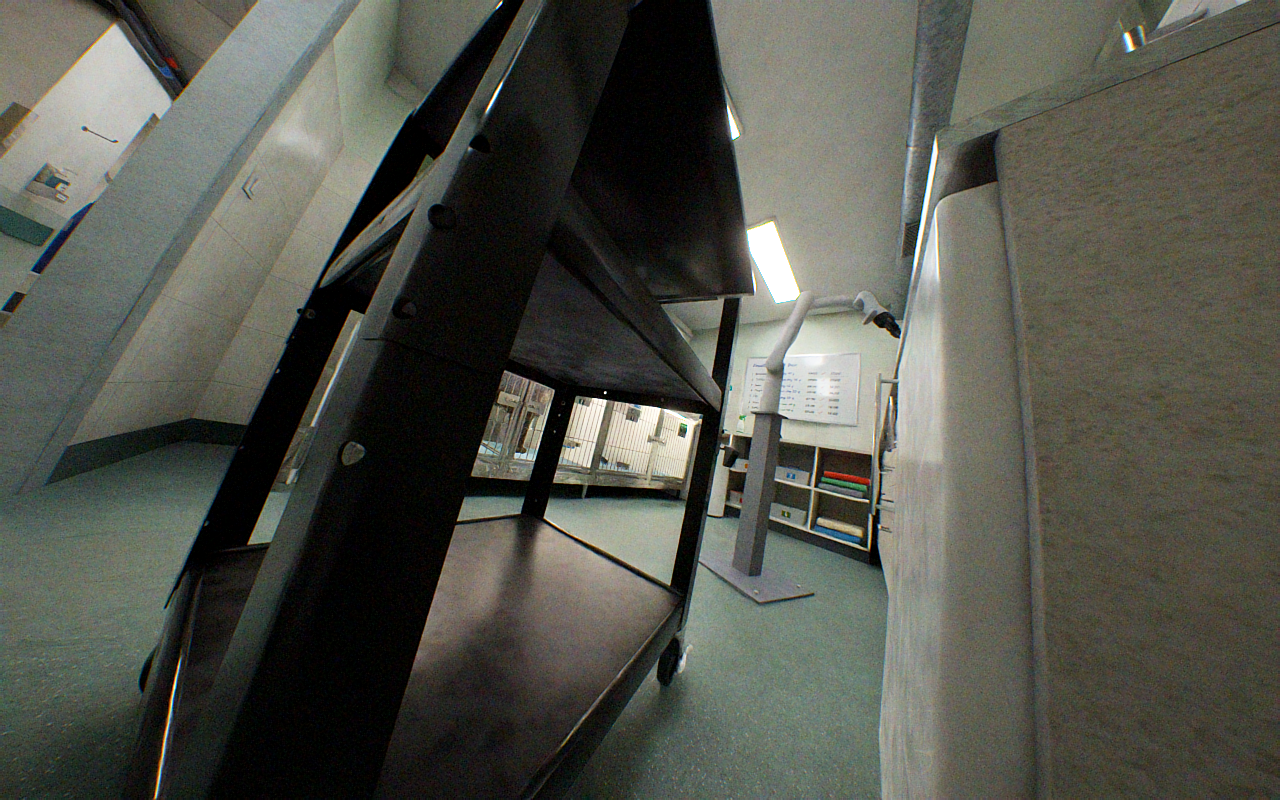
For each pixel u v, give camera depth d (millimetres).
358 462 98
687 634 739
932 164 280
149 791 156
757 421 1431
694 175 406
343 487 95
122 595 437
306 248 1387
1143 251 162
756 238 2234
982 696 166
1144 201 166
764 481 1309
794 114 1406
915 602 278
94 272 633
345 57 1107
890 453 1359
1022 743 151
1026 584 168
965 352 220
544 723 265
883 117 1320
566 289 296
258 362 1284
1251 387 128
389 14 1275
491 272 134
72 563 464
